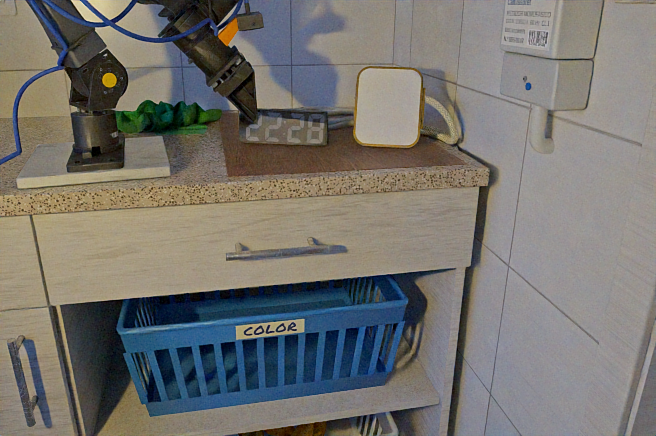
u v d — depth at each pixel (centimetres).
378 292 144.0
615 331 62.7
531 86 69.3
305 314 96.6
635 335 59.6
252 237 83.5
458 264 93.4
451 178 85.2
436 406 109.4
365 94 97.1
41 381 84.3
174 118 110.3
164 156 84.4
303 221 84.4
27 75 118.1
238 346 97.5
